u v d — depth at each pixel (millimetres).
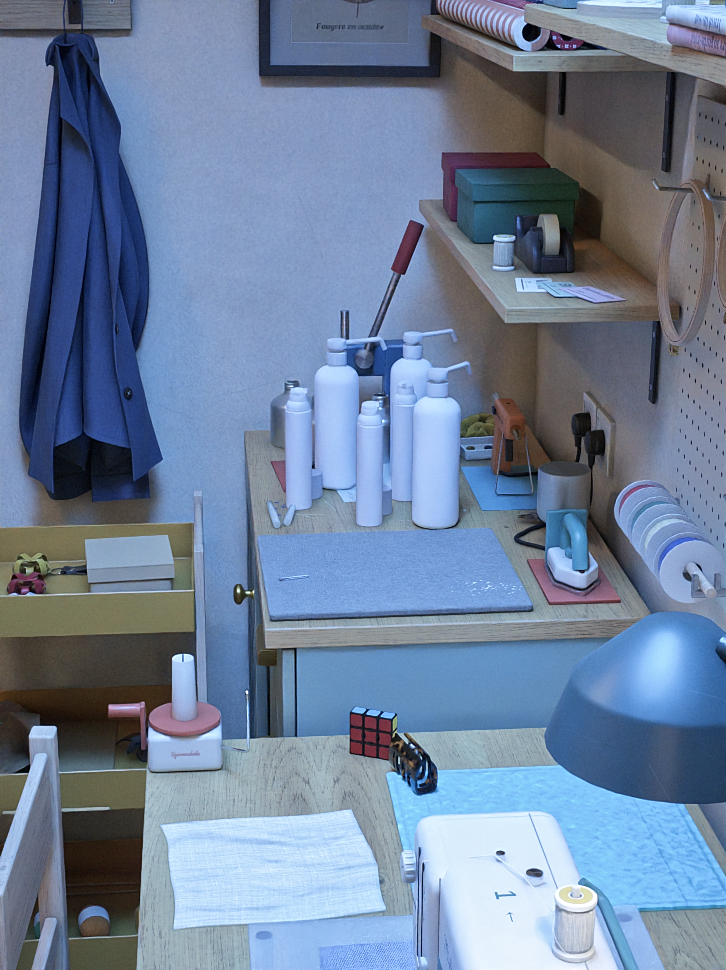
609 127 2521
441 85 2951
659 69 2071
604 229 2568
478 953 1239
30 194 2942
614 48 1556
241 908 1846
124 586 2779
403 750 2106
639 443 2394
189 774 2137
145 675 3230
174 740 2126
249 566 3066
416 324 3074
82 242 2830
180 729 2124
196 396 3076
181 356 3052
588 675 1017
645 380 2353
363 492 2567
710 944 1789
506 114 2976
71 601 2678
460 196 2651
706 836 1999
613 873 1913
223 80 2914
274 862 1936
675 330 2046
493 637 2244
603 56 2060
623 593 2333
